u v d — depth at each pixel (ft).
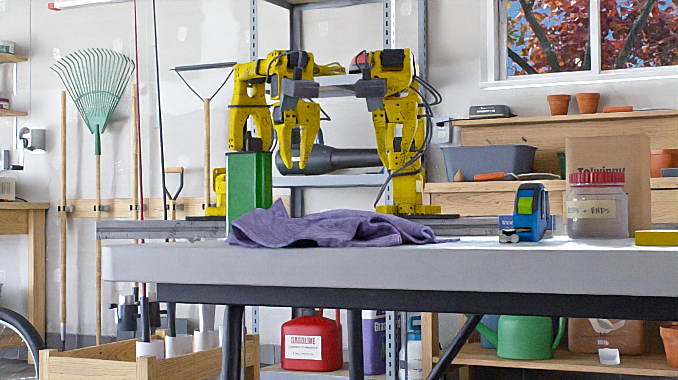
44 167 18.188
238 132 5.432
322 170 14.497
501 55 14.751
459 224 5.601
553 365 12.325
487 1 14.622
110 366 8.631
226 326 4.343
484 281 3.488
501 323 12.861
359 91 4.783
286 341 14.593
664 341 12.018
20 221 17.698
